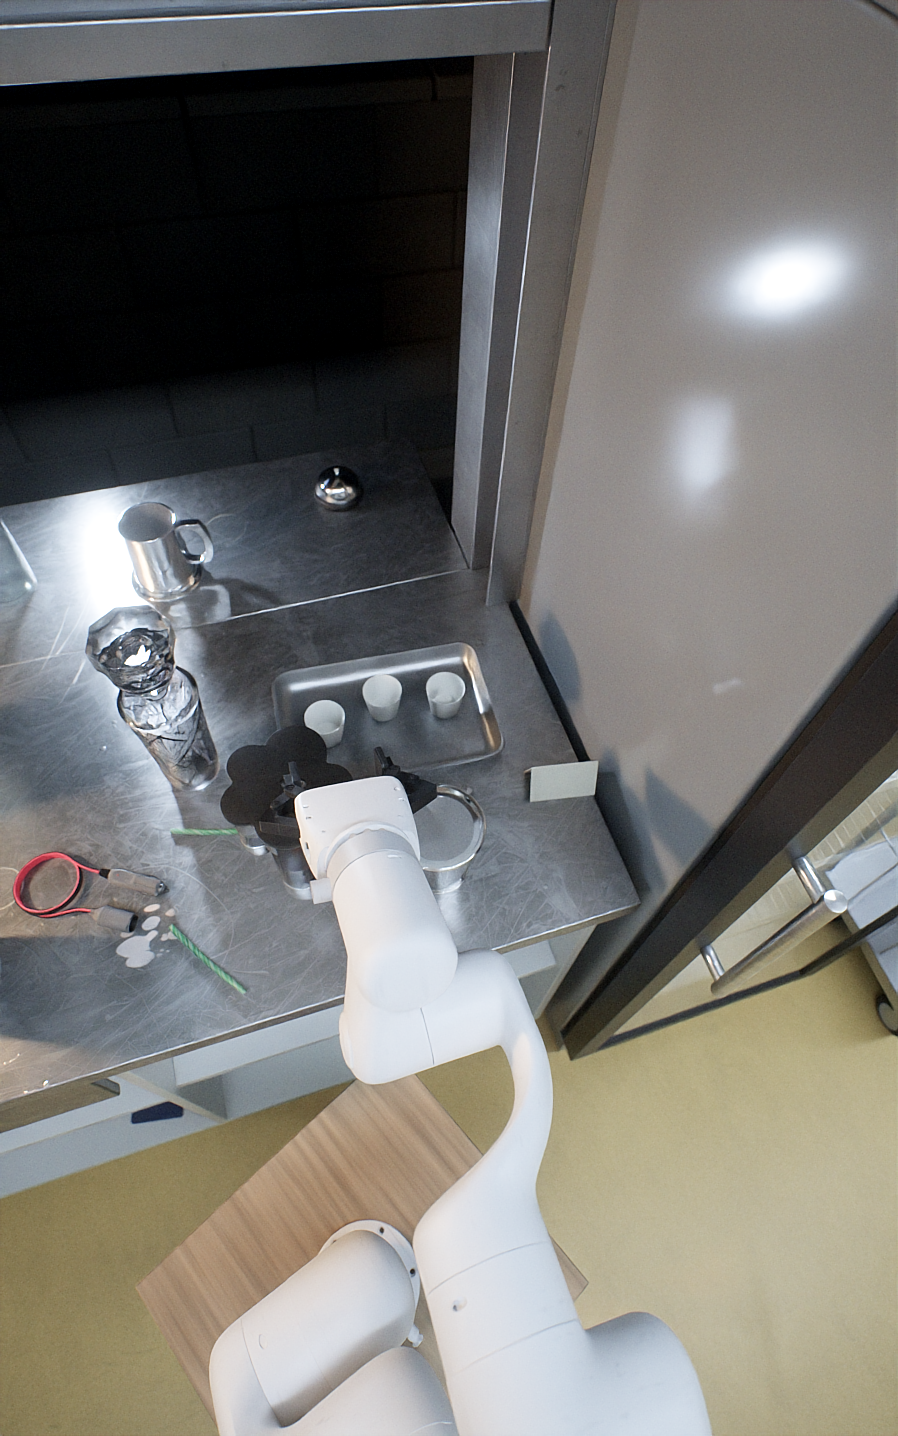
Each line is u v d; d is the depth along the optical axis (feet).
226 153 6.370
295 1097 5.327
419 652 3.877
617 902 3.329
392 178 6.914
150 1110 5.214
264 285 7.321
